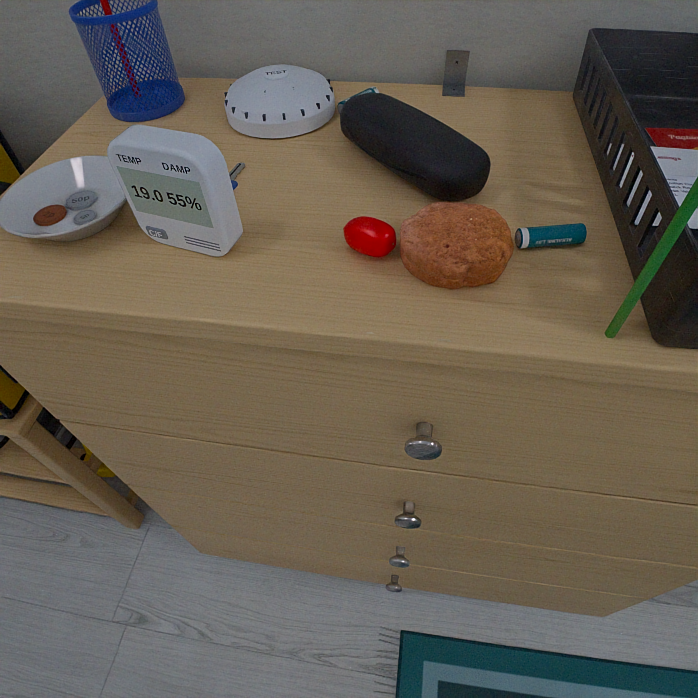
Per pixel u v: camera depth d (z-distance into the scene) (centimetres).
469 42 48.6
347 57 51.7
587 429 35.0
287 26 50.1
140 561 97.8
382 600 91.9
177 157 28.4
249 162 42.7
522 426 36.1
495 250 30.2
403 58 50.9
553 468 40.8
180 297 32.5
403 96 49.7
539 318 30.2
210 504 65.5
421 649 86.0
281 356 33.8
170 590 94.2
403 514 50.8
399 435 40.4
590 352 28.4
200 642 88.4
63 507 98.9
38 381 43.6
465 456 41.6
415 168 36.5
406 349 30.0
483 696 81.2
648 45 43.9
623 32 43.4
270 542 77.3
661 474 38.7
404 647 86.4
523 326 29.8
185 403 42.1
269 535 73.6
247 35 51.4
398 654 86.2
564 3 44.5
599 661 83.6
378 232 32.3
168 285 33.2
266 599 92.7
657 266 24.1
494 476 43.9
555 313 30.4
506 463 41.4
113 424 48.7
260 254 34.9
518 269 33.0
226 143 45.0
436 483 47.2
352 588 93.4
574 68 48.8
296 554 80.8
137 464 57.3
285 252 34.9
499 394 33.2
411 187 39.4
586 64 43.9
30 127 65.0
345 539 68.5
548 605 82.5
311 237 35.9
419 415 37.2
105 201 38.5
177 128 47.3
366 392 35.8
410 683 82.9
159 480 60.8
